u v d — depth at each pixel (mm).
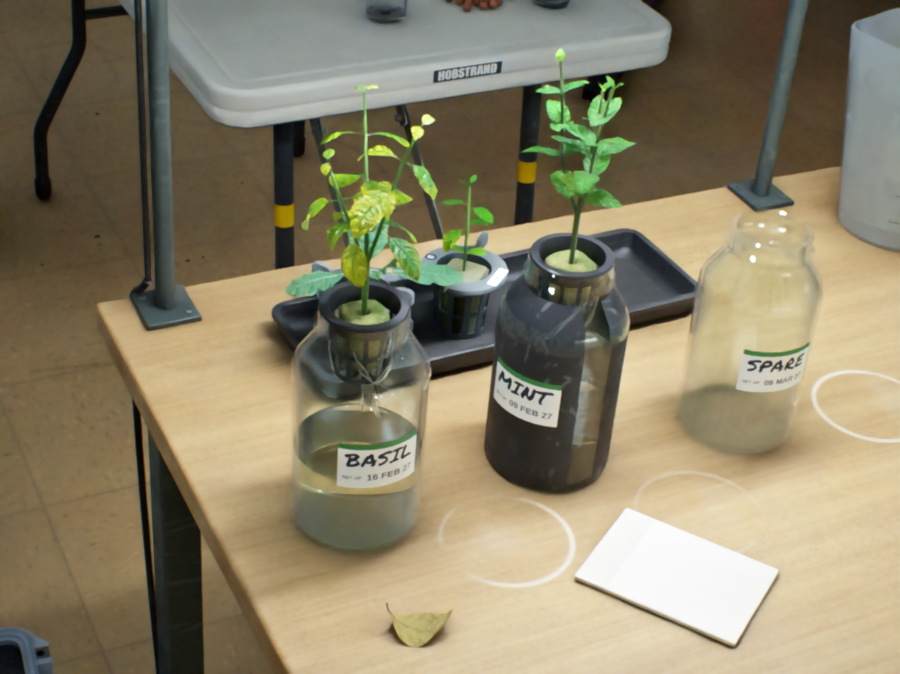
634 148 3326
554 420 1090
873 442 1205
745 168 3289
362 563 1054
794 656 1012
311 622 1006
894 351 1310
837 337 1321
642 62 1980
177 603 1415
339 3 1972
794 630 1031
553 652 999
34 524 2239
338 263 1359
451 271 1216
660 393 1237
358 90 1812
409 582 1042
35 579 2149
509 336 1077
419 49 1876
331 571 1045
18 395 2480
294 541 1067
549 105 1034
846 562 1090
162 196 1215
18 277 2755
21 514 2254
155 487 1353
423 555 1065
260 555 1053
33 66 3440
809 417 1226
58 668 2020
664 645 1011
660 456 1172
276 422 1172
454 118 3379
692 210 1481
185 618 1430
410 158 3217
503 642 1003
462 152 3254
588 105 3479
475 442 1170
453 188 3127
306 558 1054
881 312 1359
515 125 3373
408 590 1036
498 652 996
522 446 1110
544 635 1011
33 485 2308
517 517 1104
